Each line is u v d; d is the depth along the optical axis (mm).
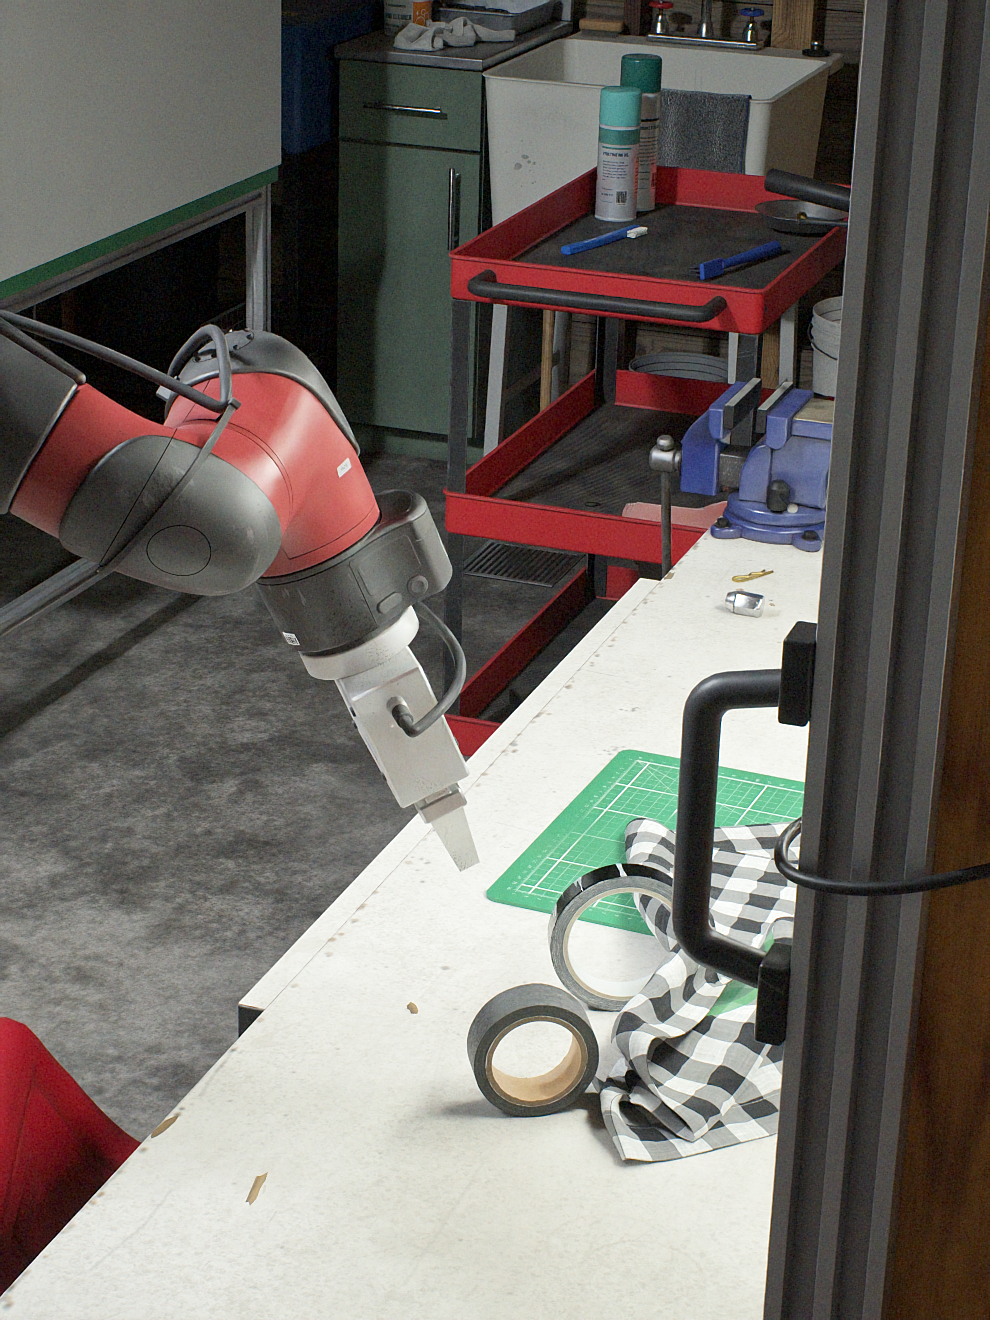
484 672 4240
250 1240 1590
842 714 1071
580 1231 1608
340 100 5640
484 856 2069
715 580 2648
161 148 4580
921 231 978
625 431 4439
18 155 4153
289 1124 1708
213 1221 1607
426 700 1558
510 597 5160
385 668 1567
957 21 965
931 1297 1153
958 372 991
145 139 4522
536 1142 1697
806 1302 1169
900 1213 1144
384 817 4244
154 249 4649
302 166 5683
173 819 4215
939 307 1002
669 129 5333
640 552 3869
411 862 2056
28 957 3790
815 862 1079
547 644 4501
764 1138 1709
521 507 3909
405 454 5955
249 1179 1649
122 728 4534
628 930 1963
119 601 5081
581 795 2169
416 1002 1857
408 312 5750
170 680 4733
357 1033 1816
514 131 5464
